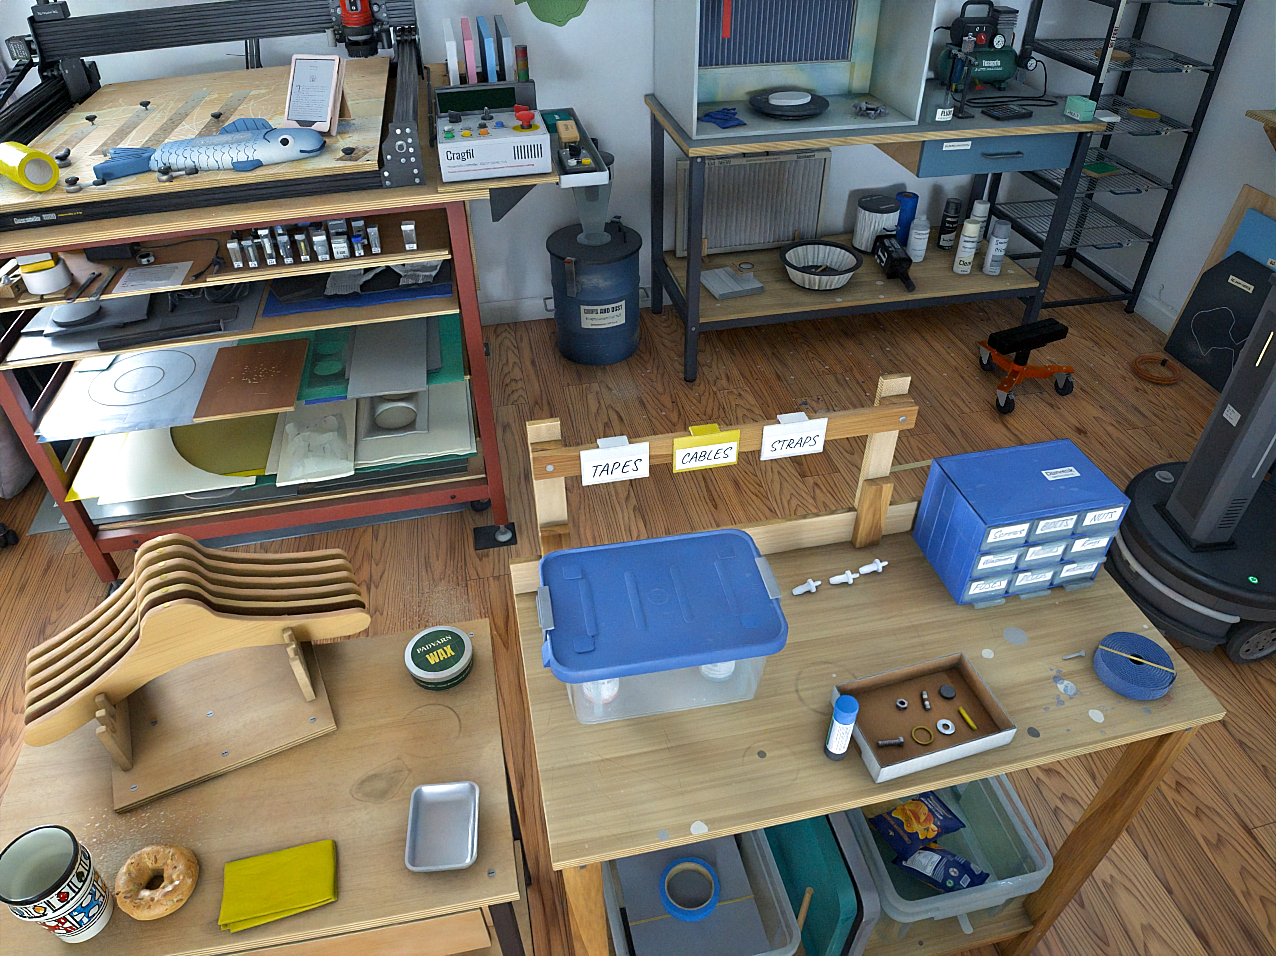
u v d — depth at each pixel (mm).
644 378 3093
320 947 883
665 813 921
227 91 2240
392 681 1115
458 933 923
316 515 2235
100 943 845
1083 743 975
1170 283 3265
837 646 1099
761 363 3163
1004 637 1104
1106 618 1125
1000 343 2826
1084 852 1239
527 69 1808
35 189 1651
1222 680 1992
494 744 1038
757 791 939
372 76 2309
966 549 1108
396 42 2321
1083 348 3227
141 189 1660
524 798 1798
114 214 1682
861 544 1237
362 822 957
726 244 3289
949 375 3082
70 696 1004
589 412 2928
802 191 3216
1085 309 3476
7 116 1896
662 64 2779
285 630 1066
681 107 2626
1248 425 1778
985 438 2778
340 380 2029
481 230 3189
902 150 2808
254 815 964
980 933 1396
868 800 934
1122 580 2124
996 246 3079
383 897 889
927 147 2675
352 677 1120
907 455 2712
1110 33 2677
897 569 1206
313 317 1923
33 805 969
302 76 1867
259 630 1052
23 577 2333
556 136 2066
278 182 1713
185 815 963
